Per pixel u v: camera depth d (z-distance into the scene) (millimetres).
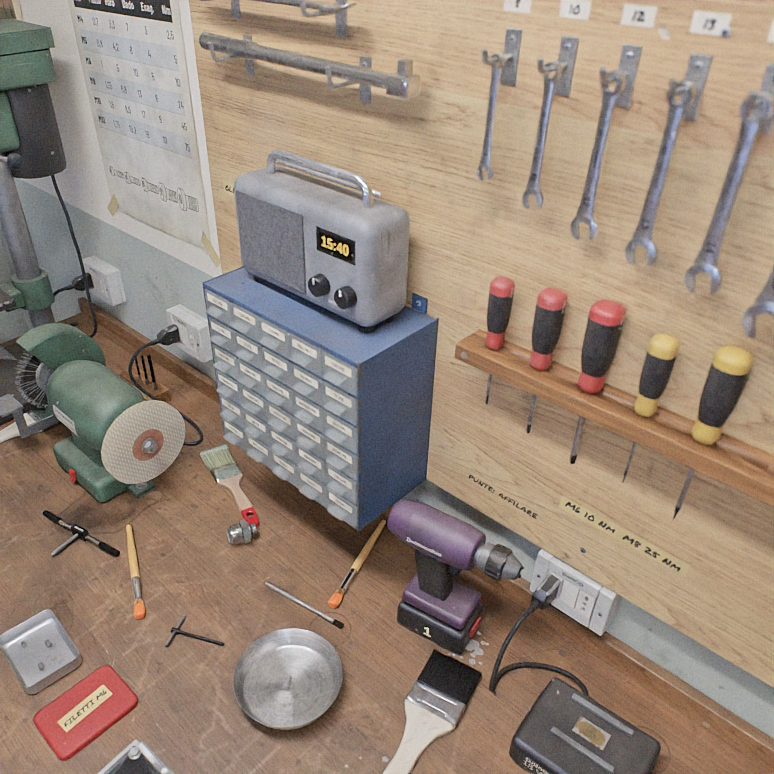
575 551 948
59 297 1960
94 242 1649
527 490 962
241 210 950
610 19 632
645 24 613
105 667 994
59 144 1388
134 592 1098
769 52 560
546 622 1069
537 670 1004
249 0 930
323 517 1247
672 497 804
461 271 877
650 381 716
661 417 747
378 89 845
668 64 615
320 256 879
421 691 961
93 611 1083
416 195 875
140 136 1308
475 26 724
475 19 721
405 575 1142
